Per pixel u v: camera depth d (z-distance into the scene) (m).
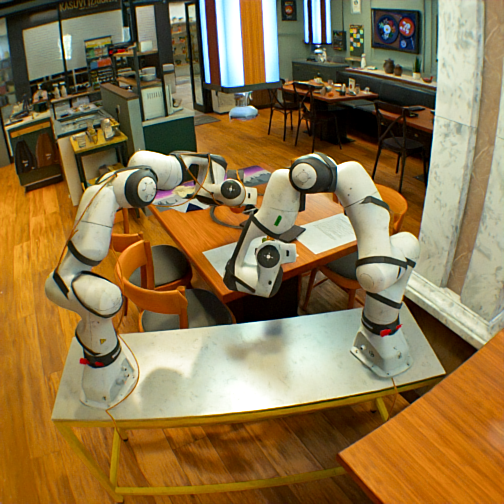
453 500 0.721
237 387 1.156
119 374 1.130
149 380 1.186
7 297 2.705
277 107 5.406
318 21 4.552
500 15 0.888
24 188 4.715
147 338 1.349
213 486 1.383
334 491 1.447
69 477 1.500
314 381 1.157
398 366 1.155
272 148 5.221
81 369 1.221
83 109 4.561
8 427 1.707
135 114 3.208
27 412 1.810
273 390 1.139
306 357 1.244
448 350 1.515
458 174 1.259
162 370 1.222
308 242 1.757
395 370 1.150
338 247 1.710
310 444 1.671
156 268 2.146
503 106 0.999
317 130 5.523
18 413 1.797
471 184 1.253
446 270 1.455
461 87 1.116
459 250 1.391
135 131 3.280
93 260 1.022
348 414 1.798
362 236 1.055
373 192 1.039
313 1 4.414
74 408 1.079
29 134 4.244
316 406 1.110
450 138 1.238
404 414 0.972
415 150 3.726
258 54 1.530
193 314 1.814
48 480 1.468
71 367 1.227
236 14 1.406
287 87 5.277
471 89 1.084
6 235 3.596
